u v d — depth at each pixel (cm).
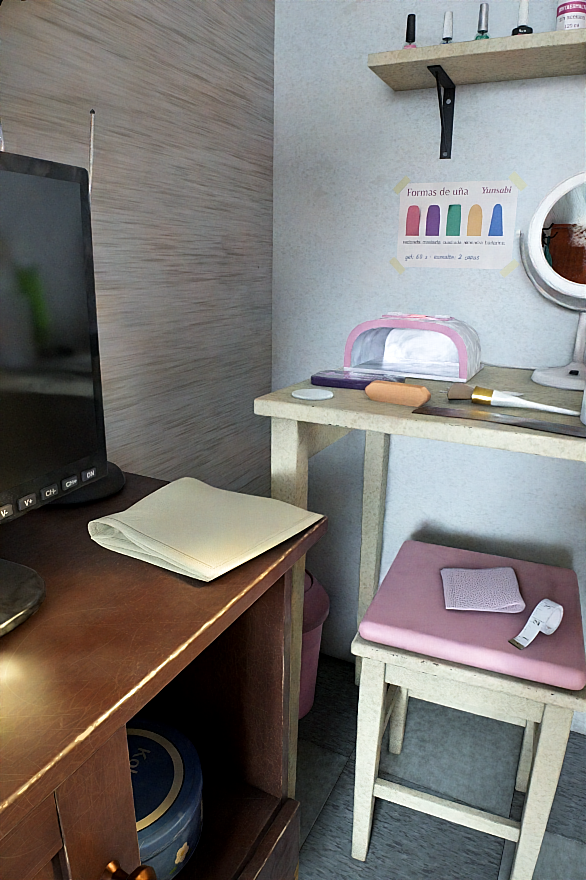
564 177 94.0
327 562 133.9
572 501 106.0
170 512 57.5
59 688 34.3
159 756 65.8
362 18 102.0
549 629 75.1
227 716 69.4
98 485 61.8
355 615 133.9
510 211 99.0
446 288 107.2
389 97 103.4
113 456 87.4
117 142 78.9
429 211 105.2
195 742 73.4
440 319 91.3
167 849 57.1
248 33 102.3
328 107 108.8
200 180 96.5
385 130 105.2
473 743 113.6
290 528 55.4
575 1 79.5
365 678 79.9
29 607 40.5
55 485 48.1
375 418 68.4
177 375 98.6
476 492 113.9
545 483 107.5
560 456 60.0
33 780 28.0
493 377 93.4
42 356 45.3
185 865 60.2
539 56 82.3
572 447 59.2
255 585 47.0
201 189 97.1
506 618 78.4
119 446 88.3
